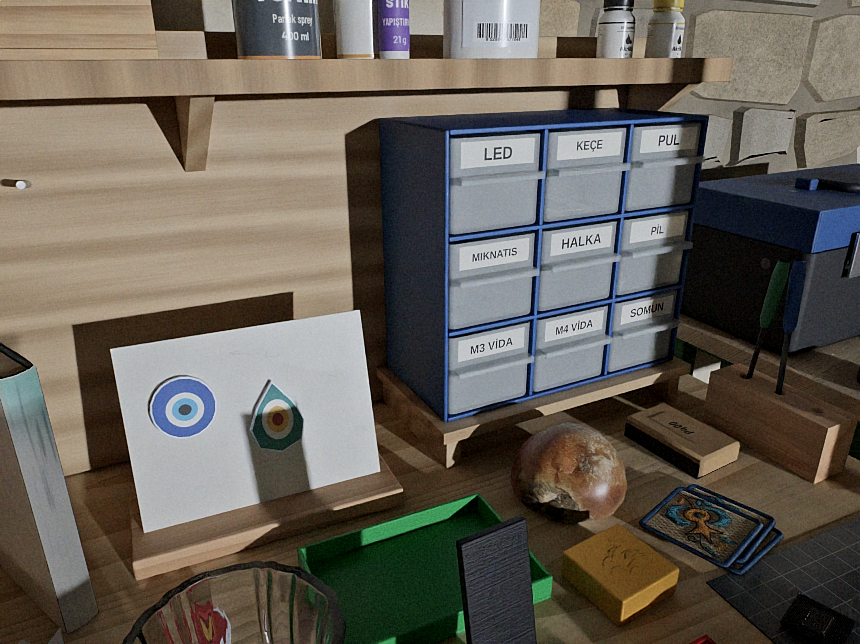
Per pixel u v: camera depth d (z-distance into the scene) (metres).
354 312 0.571
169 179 0.572
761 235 0.811
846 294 0.821
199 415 0.520
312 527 0.545
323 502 0.553
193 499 0.531
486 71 0.541
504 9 0.570
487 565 0.358
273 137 0.601
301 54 0.506
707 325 0.912
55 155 0.527
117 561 0.514
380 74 0.500
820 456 0.593
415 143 0.572
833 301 0.812
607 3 0.652
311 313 0.678
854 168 1.023
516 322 0.622
